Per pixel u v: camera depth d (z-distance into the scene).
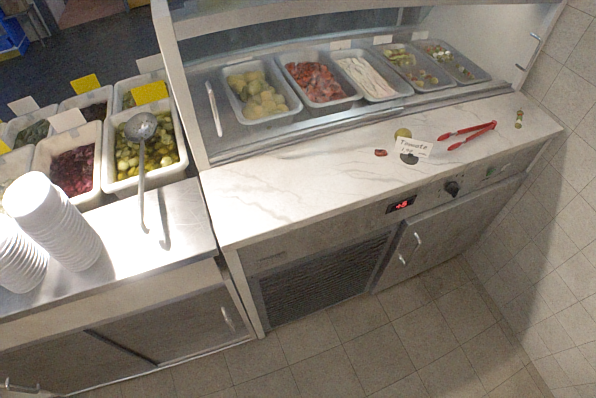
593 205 0.838
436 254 1.247
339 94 0.896
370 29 1.223
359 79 0.993
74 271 0.571
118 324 0.789
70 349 0.767
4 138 0.867
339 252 0.880
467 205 0.959
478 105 0.890
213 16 0.472
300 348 1.336
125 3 3.655
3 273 0.480
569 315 1.009
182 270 0.654
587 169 0.829
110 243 0.613
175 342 1.040
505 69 0.955
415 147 0.715
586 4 0.685
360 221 0.788
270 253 0.739
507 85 0.945
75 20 3.787
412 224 0.887
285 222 0.643
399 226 0.931
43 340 0.664
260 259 0.742
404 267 1.195
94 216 0.653
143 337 0.913
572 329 1.005
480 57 1.038
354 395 1.213
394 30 1.234
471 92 0.905
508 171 0.946
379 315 1.418
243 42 2.973
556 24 0.775
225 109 0.926
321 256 0.869
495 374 1.223
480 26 0.982
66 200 0.497
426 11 1.267
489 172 0.876
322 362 1.299
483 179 0.904
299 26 3.193
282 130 0.788
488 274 1.427
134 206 0.668
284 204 0.669
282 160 0.743
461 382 1.217
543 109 0.918
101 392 1.188
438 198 0.872
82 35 3.407
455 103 0.885
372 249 0.962
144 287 0.650
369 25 3.242
